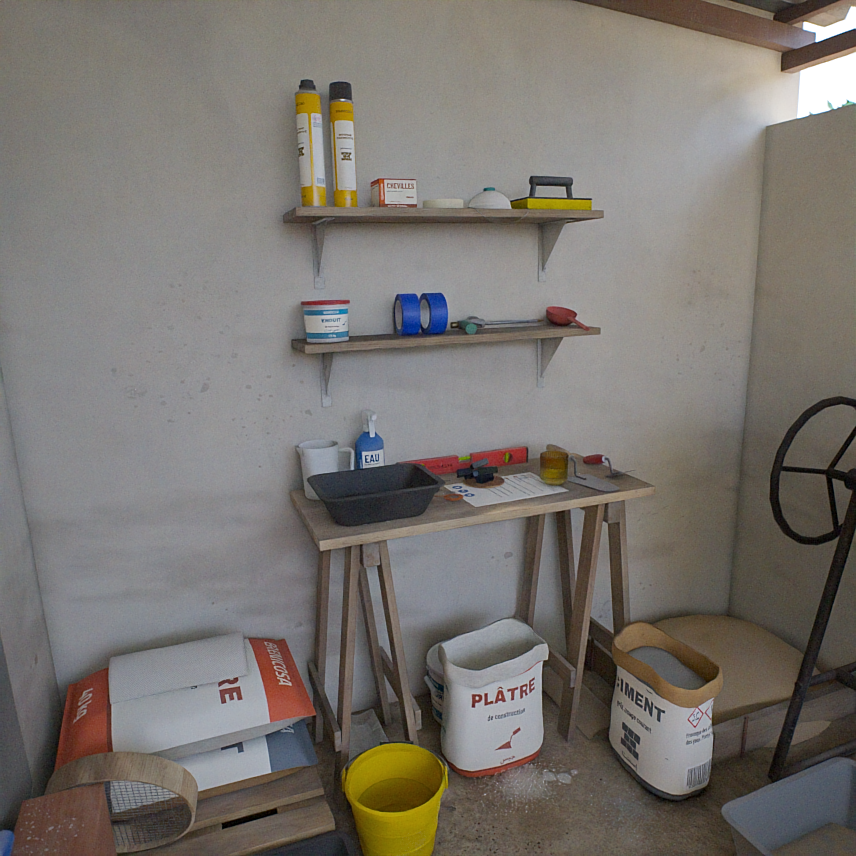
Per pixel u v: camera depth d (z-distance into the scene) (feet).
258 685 5.516
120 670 5.393
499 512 5.681
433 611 7.318
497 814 5.760
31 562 5.640
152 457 5.945
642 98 6.954
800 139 7.199
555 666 6.739
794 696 5.845
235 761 5.366
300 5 5.618
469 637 6.480
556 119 6.659
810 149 7.101
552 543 7.703
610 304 7.326
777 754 5.921
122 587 6.080
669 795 5.752
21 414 5.501
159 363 5.807
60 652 5.998
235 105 5.602
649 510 8.124
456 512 5.690
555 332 6.400
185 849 4.902
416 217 5.800
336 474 5.902
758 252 7.901
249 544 6.426
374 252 6.282
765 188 7.703
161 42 5.311
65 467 5.704
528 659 6.015
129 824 5.142
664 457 8.039
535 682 6.221
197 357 5.910
